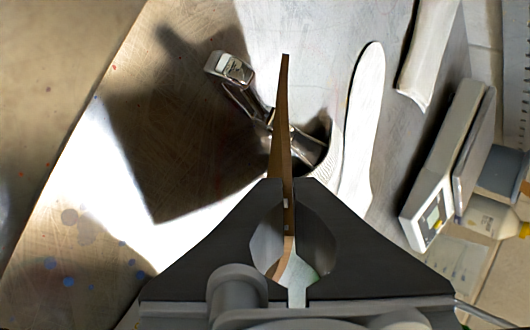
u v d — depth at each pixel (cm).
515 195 76.7
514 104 76.2
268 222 16.8
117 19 10.7
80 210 21.0
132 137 22.2
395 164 55.2
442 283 12.3
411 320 9.4
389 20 41.1
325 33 33.0
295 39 30.3
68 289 21.8
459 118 62.1
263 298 11.6
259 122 28.4
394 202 59.9
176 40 22.4
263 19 27.1
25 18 8.9
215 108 26.3
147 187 24.1
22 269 19.4
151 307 12.0
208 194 28.3
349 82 38.5
